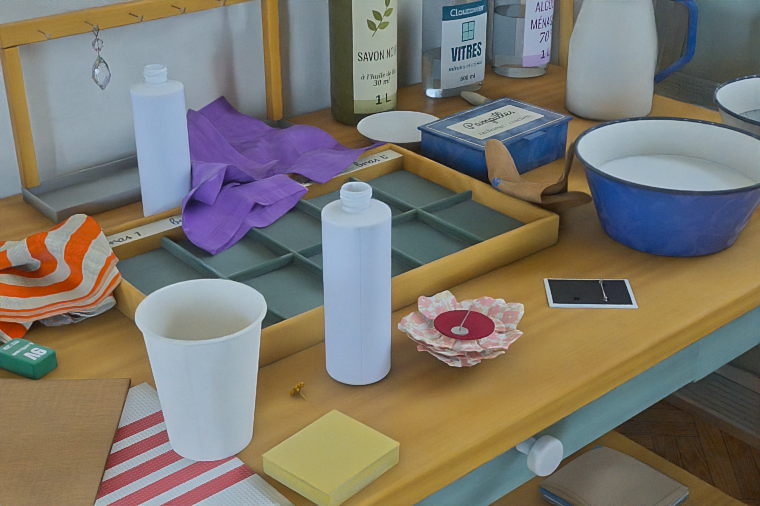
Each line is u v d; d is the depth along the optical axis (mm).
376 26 1334
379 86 1369
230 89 1360
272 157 1266
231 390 752
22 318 926
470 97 1460
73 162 1252
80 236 983
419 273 973
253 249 1058
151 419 824
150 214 1131
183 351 725
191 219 1076
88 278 970
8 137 1190
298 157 1264
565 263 1053
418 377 877
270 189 1134
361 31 1333
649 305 980
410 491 769
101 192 1201
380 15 1330
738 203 1017
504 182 1112
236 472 768
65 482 753
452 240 1074
